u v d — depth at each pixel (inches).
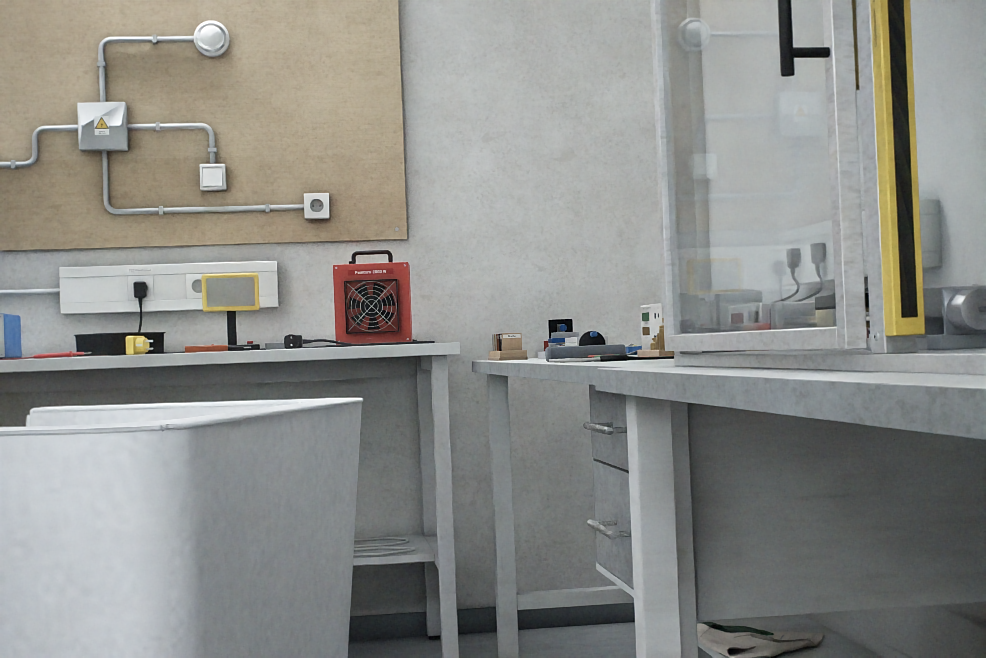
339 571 82.63
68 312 149.40
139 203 152.46
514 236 158.75
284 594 74.20
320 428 79.11
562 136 159.76
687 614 73.65
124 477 61.64
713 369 58.73
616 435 85.41
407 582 156.26
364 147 155.94
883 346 45.17
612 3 160.89
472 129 158.36
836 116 46.36
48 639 63.43
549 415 158.86
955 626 102.87
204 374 151.30
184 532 62.99
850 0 46.51
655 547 69.47
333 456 81.29
